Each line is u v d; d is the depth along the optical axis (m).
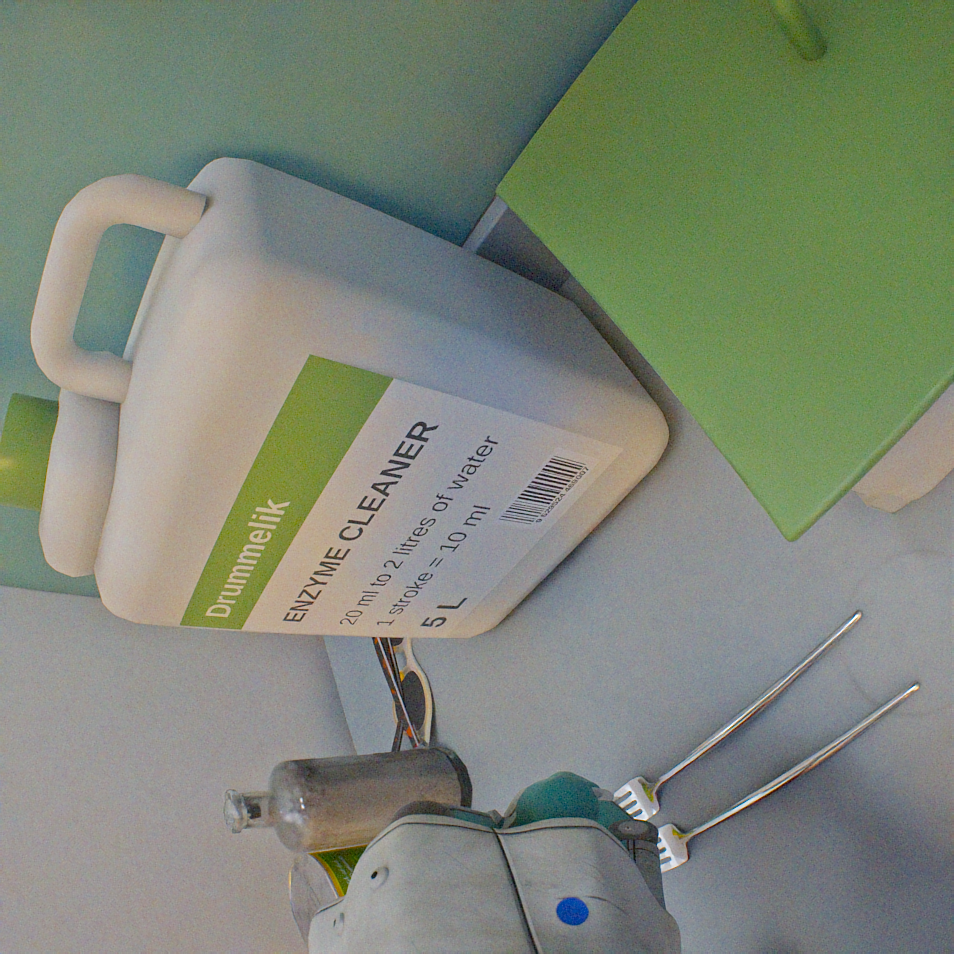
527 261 0.365
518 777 0.350
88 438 0.215
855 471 0.130
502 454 0.250
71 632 0.422
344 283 0.191
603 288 0.199
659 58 0.192
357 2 0.231
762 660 0.254
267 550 0.241
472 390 0.222
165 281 0.201
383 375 0.199
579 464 0.274
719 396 0.161
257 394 0.186
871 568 0.224
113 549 0.221
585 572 0.341
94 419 0.222
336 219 0.228
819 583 0.241
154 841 0.351
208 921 0.331
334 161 0.290
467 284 0.258
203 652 0.489
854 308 0.134
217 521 0.219
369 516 0.248
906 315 0.123
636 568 0.316
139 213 0.179
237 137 0.261
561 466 0.270
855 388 0.132
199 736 0.433
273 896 0.372
